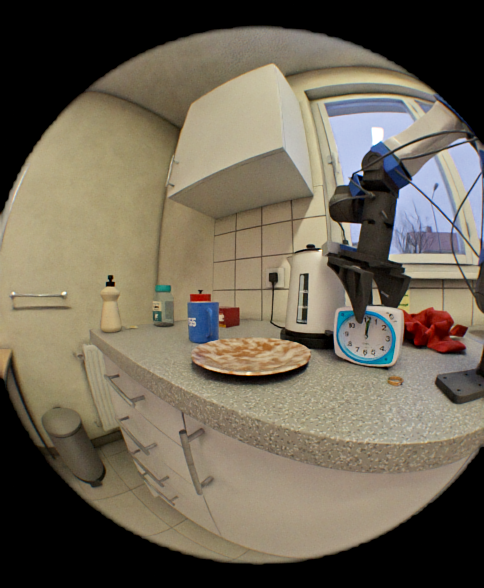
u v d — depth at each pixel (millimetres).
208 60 555
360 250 278
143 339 425
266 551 181
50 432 315
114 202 944
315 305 393
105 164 813
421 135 147
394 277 275
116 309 486
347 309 290
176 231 1188
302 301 407
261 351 355
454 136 102
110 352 343
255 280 875
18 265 415
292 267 452
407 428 104
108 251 955
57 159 474
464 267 493
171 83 717
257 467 198
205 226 1046
